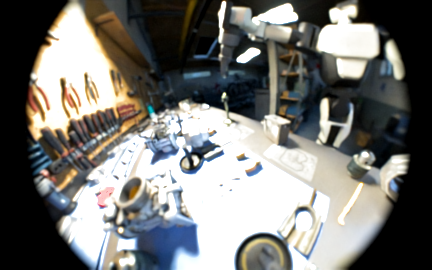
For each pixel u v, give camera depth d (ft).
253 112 10.688
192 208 0.359
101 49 0.656
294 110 4.192
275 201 0.320
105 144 0.822
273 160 0.591
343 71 0.461
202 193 0.450
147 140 0.732
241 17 0.561
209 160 0.728
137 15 1.496
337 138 0.815
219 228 0.254
